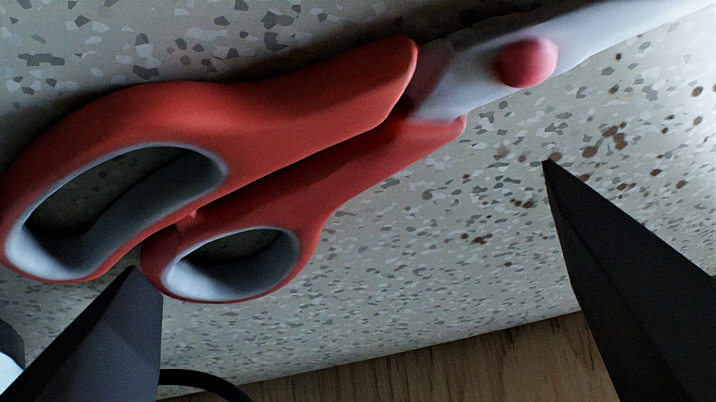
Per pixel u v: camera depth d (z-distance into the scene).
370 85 0.109
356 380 0.278
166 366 0.250
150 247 0.150
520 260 0.206
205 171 0.126
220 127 0.112
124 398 0.106
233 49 0.111
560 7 0.103
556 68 0.114
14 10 0.095
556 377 0.258
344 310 0.222
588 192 0.089
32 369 0.096
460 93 0.117
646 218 0.193
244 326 0.223
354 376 0.279
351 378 0.279
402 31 0.113
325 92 0.111
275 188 0.133
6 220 0.125
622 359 0.079
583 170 0.163
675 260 0.070
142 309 0.116
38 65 0.106
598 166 0.161
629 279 0.071
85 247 0.148
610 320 0.078
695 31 0.121
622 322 0.072
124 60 0.109
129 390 0.107
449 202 0.167
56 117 0.119
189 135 0.112
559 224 0.095
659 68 0.130
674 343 0.060
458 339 0.270
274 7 0.104
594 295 0.084
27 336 0.208
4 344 0.172
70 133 0.112
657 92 0.138
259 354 0.250
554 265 0.214
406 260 0.194
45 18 0.098
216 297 0.172
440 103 0.119
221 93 0.114
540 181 0.165
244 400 0.219
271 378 0.280
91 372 0.100
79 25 0.101
